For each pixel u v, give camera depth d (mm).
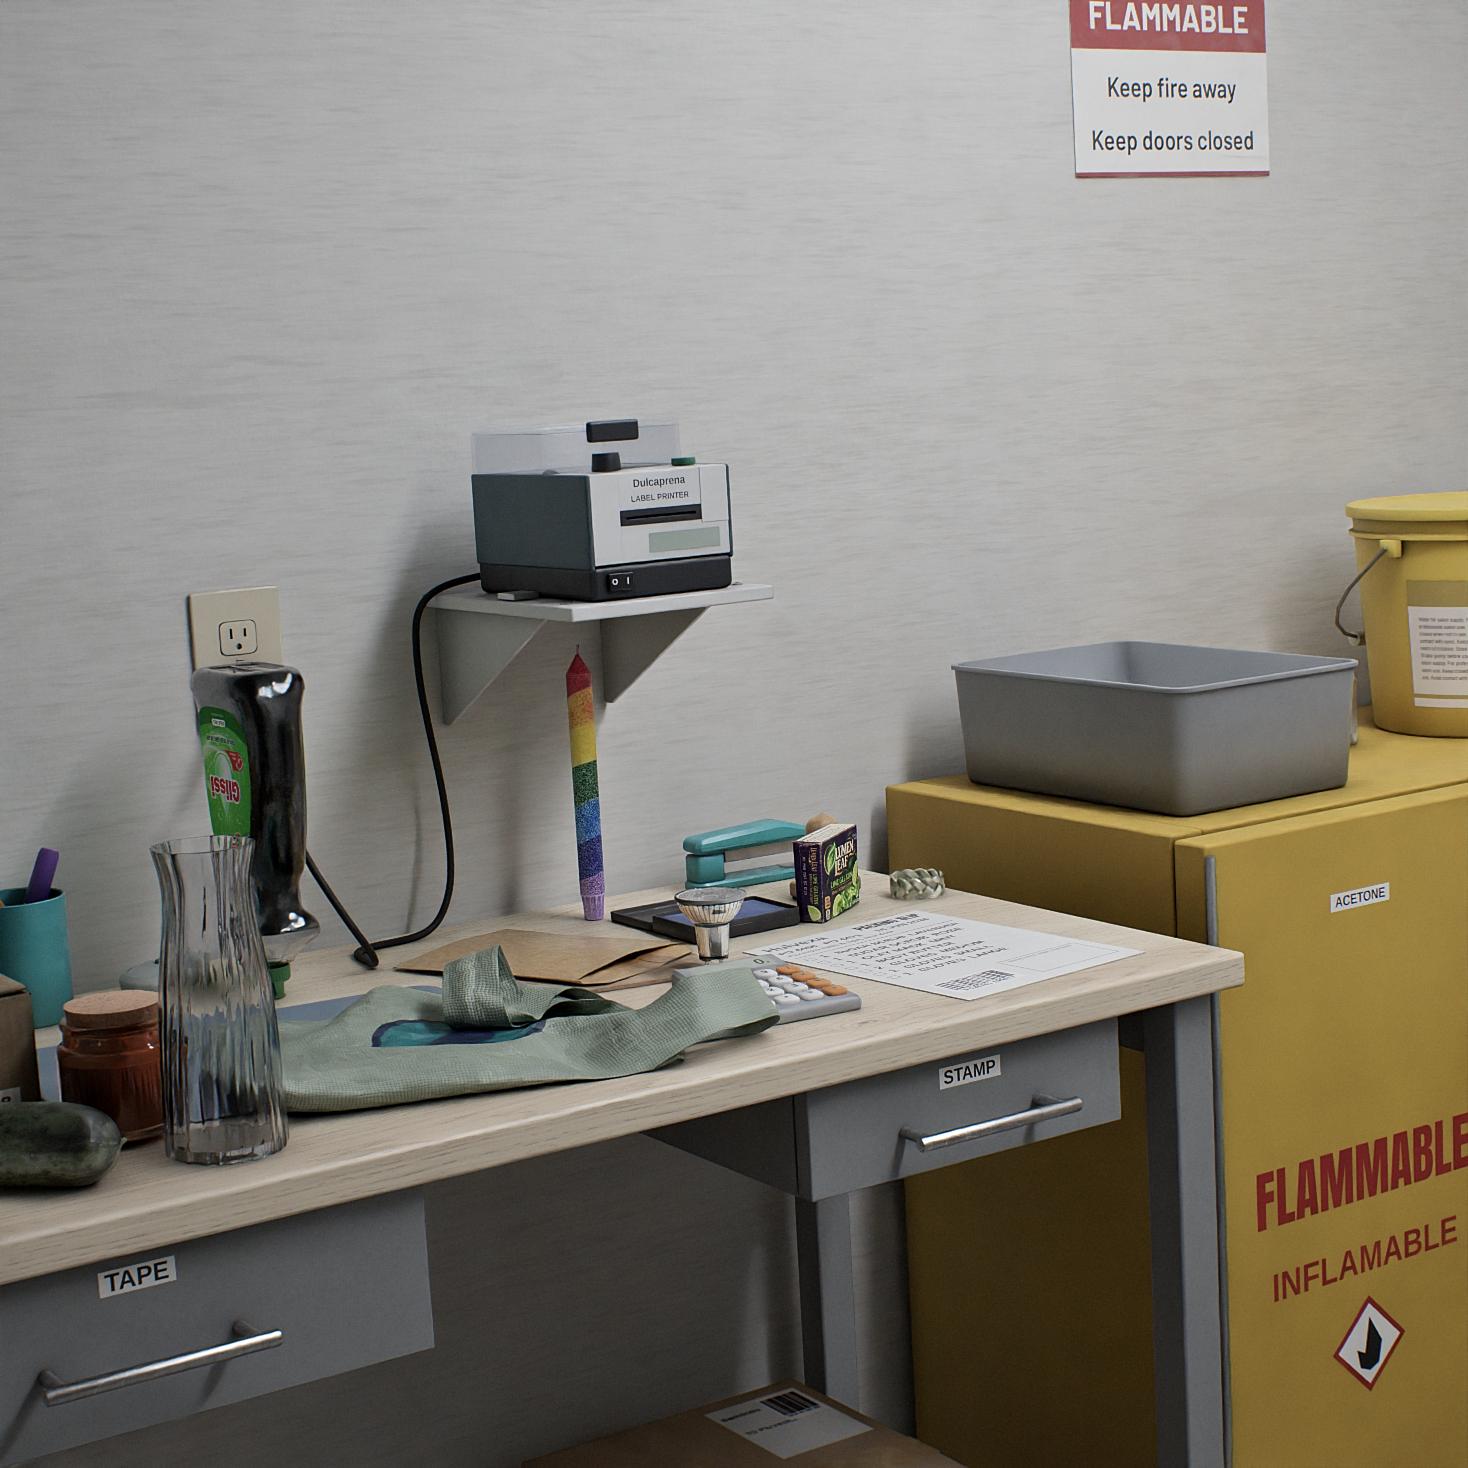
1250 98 2875
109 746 2224
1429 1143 2469
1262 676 2408
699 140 2493
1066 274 2755
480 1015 1967
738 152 2519
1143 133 2794
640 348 2477
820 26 2558
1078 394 2778
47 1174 1644
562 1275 2519
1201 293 2862
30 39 2134
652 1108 1815
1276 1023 2343
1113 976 2062
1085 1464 2520
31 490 2167
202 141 2222
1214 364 2882
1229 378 2896
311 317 2291
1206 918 2286
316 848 2338
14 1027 1757
